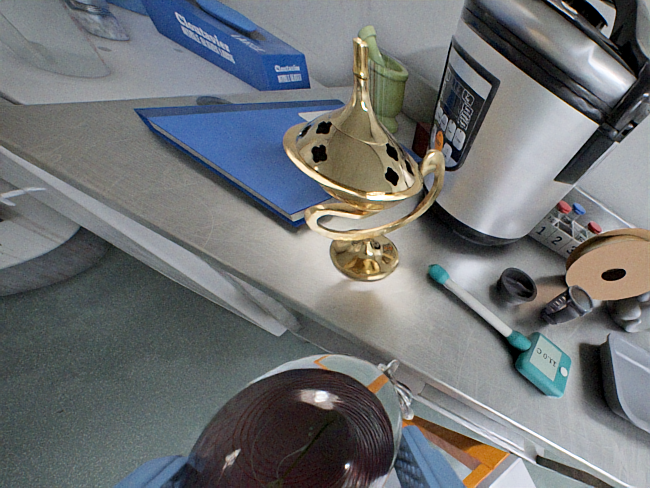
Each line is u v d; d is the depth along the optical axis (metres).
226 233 0.200
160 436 0.659
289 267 0.206
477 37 0.172
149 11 0.355
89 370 0.671
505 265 0.345
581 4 0.178
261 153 0.241
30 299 0.698
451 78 0.208
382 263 0.241
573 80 0.159
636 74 0.162
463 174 0.247
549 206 0.283
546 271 0.384
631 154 0.409
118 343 0.724
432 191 0.219
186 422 0.694
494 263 0.337
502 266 0.341
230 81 0.387
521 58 0.160
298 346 0.924
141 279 0.833
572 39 0.144
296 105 0.313
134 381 0.695
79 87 0.268
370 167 0.127
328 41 0.468
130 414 0.658
